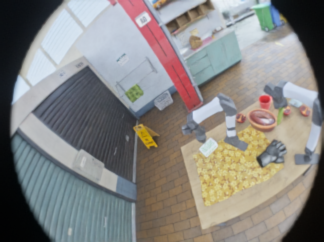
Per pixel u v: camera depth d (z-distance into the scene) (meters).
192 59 2.511
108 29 2.347
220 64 2.671
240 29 3.992
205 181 0.859
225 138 0.961
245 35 3.451
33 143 0.954
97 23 2.195
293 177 0.503
